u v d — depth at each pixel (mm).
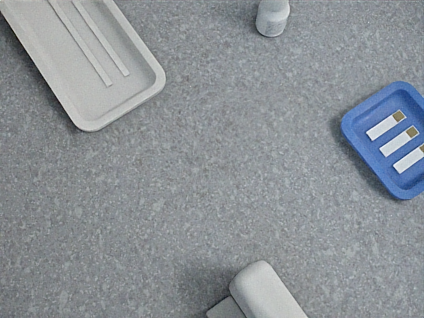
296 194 394
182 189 394
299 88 419
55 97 414
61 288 371
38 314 366
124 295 370
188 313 367
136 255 379
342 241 384
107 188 393
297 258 380
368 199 393
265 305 304
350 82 422
